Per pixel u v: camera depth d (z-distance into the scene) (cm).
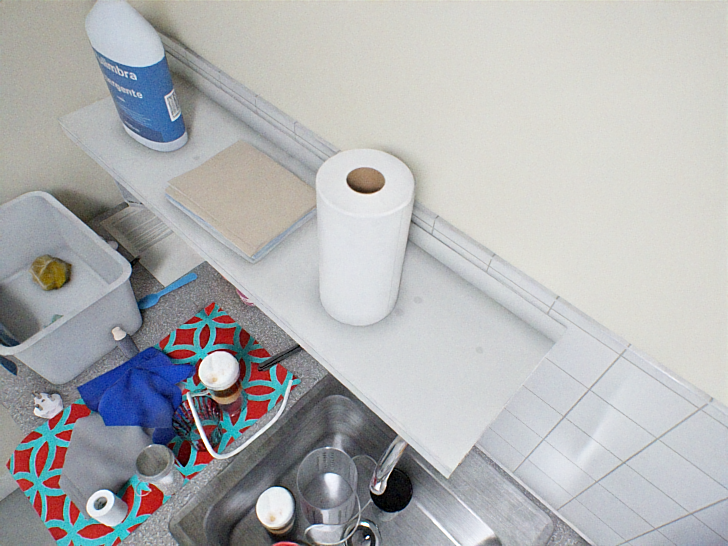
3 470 174.6
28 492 101.2
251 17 79.3
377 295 66.6
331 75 74.1
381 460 75.0
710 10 39.7
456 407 65.4
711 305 53.7
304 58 76.1
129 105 84.6
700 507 71.6
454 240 74.9
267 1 74.5
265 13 76.4
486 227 70.0
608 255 58.9
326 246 61.2
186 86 102.6
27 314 117.1
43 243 124.7
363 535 112.2
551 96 52.5
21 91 111.5
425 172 72.1
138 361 115.0
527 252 67.4
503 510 100.8
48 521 98.1
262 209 80.2
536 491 102.1
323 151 85.2
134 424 104.1
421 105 65.4
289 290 74.7
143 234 137.5
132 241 135.9
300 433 112.5
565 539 98.6
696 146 45.9
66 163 128.1
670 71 43.9
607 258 59.2
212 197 81.1
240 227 77.7
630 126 48.8
